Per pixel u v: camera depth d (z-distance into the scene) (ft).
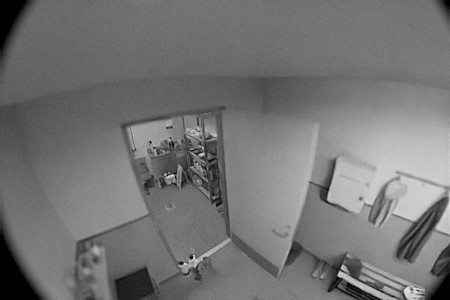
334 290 4.054
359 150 3.809
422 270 2.118
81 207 2.656
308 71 3.191
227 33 0.981
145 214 3.931
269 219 4.485
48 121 1.942
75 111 2.327
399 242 2.915
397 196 2.850
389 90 2.811
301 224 6.103
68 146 2.335
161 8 0.534
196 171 10.937
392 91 2.756
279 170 3.757
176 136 12.545
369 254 3.750
